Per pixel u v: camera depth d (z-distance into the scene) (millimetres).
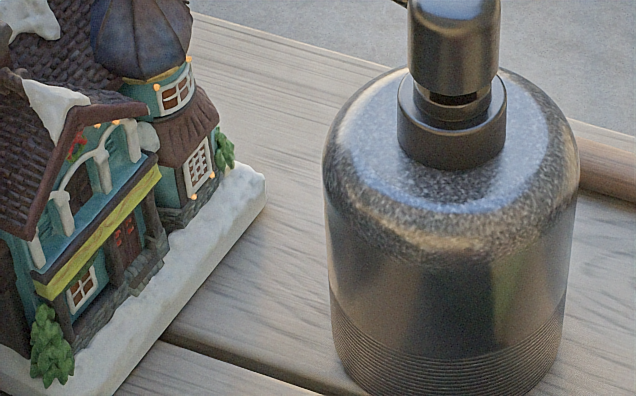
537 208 433
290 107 580
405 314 454
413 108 429
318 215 549
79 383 486
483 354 468
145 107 464
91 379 488
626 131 1588
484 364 473
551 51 1657
